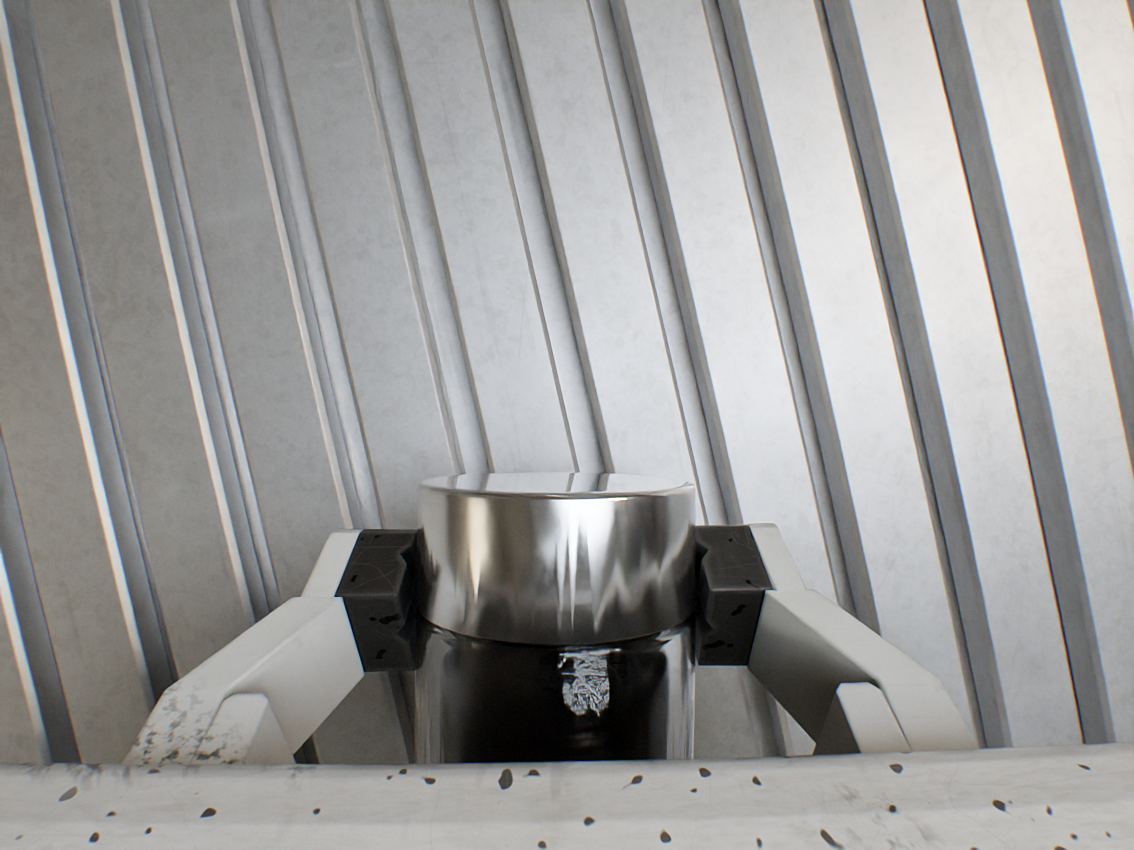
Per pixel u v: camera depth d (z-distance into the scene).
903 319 0.186
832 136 0.177
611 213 0.174
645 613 0.084
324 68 0.171
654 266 0.187
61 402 0.168
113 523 0.170
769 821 0.055
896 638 0.178
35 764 0.061
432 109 0.172
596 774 0.060
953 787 0.058
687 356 0.187
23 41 0.174
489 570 0.082
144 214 0.169
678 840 0.054
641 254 0.175
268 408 0.170
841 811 0.056
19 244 0.167
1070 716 0.180
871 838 0.054
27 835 0.054
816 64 0.177
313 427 0.171
